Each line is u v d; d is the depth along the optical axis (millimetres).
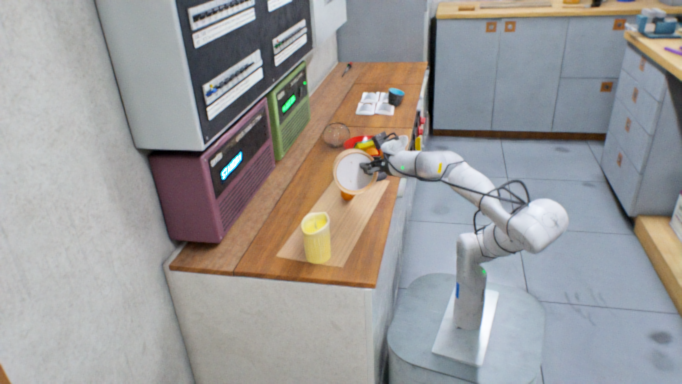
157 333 1443
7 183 923
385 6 3257
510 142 3597
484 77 3436
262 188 1835
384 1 3243
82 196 1116
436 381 1474
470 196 1168
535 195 2906
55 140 1030
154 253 1407
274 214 1663
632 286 2165
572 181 3029
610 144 2844
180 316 1538
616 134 2751
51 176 1025
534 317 1618
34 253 993
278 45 1672
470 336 1548
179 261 1456
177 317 1543
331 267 1388
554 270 2291
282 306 1423
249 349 1544
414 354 1510
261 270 1395
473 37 3325
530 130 3546
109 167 1200
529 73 3360
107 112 1182
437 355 1499
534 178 3091
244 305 1454
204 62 1223
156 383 1452
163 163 1341
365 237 1511
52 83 1015
